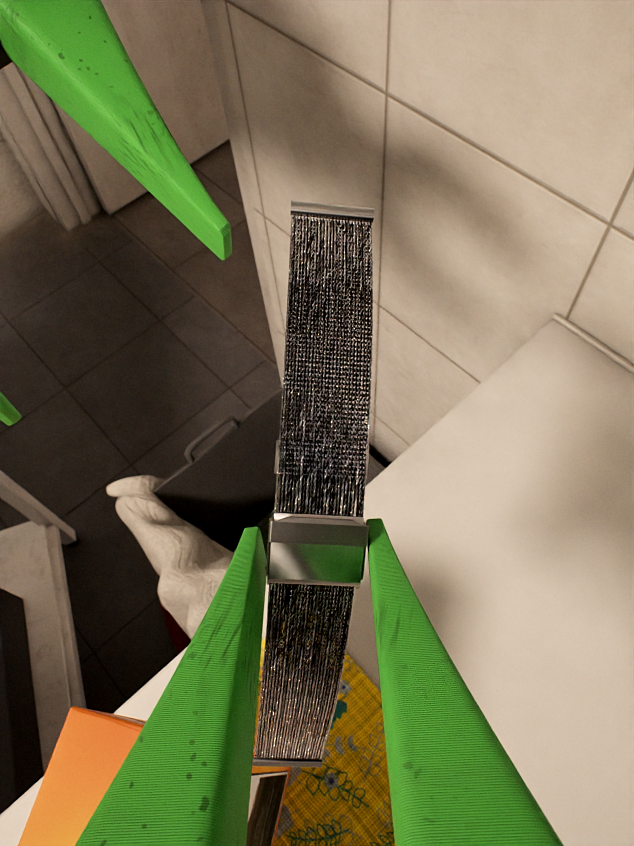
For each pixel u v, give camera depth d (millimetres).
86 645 1286
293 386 136
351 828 341
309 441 135
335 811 345
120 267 1773
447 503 427
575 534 410
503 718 363
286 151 641
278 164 670
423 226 548
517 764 351
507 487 429
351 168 575
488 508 423
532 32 358
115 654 1273
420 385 747
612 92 345
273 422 1080
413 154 499
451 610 393
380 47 454
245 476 1141
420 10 407
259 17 536
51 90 180
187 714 105
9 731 984
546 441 443
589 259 432
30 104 1536
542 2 343
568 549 406
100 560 1370
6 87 1485
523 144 413
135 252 1796
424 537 417
